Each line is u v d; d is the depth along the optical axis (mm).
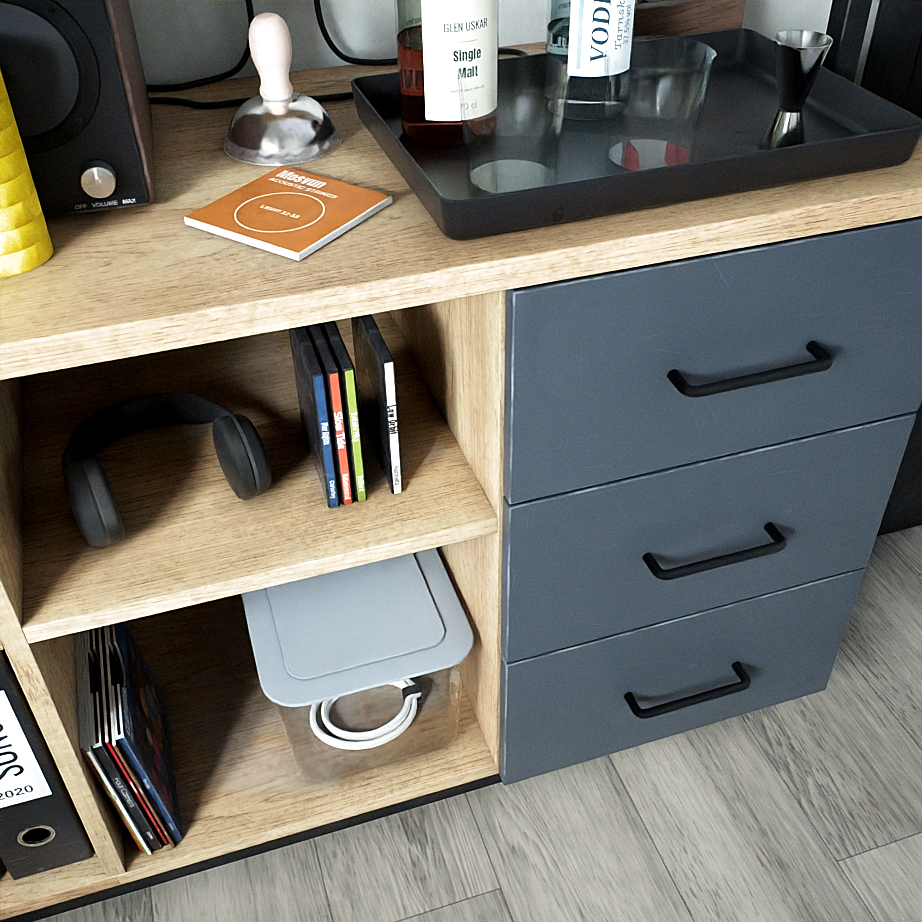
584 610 969
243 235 724
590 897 1118
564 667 1014
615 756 1257
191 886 1134
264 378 1055
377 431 914
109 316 653
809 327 838
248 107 841
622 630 1007
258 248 722
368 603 1072
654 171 735
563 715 1064
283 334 1120
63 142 719
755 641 1094
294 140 831
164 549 859
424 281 696
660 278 759
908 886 1123
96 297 672
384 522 882
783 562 1023
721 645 1078
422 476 929
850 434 936
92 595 819
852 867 1141
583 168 815
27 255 695
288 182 793
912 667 1358
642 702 1096
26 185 679
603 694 1064
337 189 781
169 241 733
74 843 1012
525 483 843
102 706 967
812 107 909
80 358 650
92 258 714
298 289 677
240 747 1135
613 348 785
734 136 862
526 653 981
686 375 827
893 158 805
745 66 994
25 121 705
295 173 806
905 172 808
